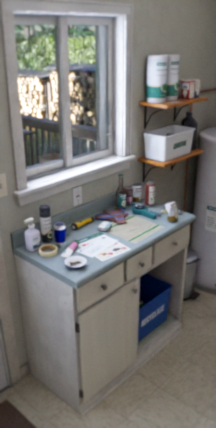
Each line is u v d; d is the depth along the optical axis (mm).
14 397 2339
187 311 3085
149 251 2252
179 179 3196
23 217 2143
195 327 2913
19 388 2402
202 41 2907
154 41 2518
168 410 2254
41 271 2020
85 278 1875
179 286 2730
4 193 2003
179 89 2716
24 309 2278
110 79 2439
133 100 2530
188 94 2630
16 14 1854
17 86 1872
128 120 2524
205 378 2469
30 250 2093
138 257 2187
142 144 2723
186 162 3203
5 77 1830
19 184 2039
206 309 3104
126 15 2254
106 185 2568
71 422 2184
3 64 1803
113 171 2558
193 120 2821
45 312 2124
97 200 2518
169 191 3136
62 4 1920
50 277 1979
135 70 2465
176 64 2519
